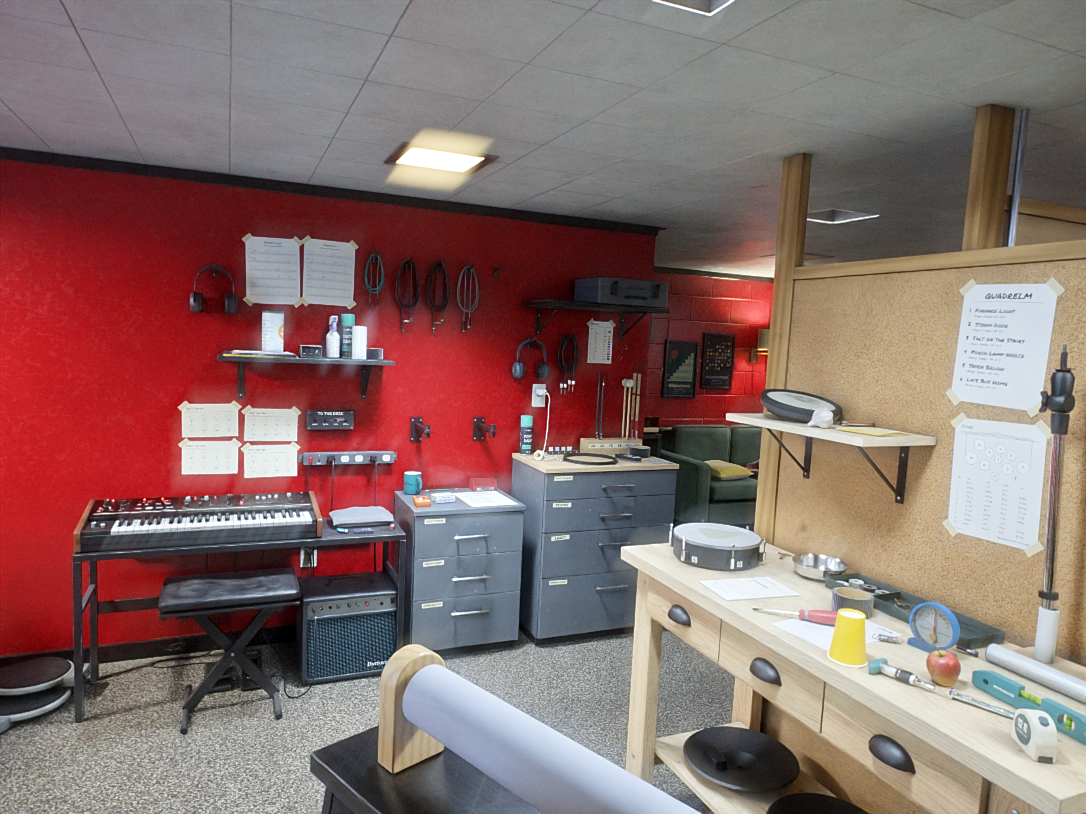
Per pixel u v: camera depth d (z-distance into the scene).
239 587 2.654
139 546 2.595
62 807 2.117
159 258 2.935
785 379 2.315
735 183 2.714
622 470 3.397
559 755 0.452
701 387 6.075
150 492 3.015
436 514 3.083
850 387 2.078
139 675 2.920
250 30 1.512
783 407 2.005
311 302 3.183
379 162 2.651
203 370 3.044
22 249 2.752
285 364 3.169
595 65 1.613
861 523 2.039
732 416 2.172
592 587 3.408
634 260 3.794
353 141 2.371
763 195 2.904
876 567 1.991
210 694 2.799
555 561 3.315
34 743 2.425
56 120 2.288
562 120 2.033
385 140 2.339
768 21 1.355
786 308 2.308
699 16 1.347
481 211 3.434
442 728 0.513
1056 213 1.867
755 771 2.070
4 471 2.806
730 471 5.384
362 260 3.250
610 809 0.413
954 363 1.781
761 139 2.123
